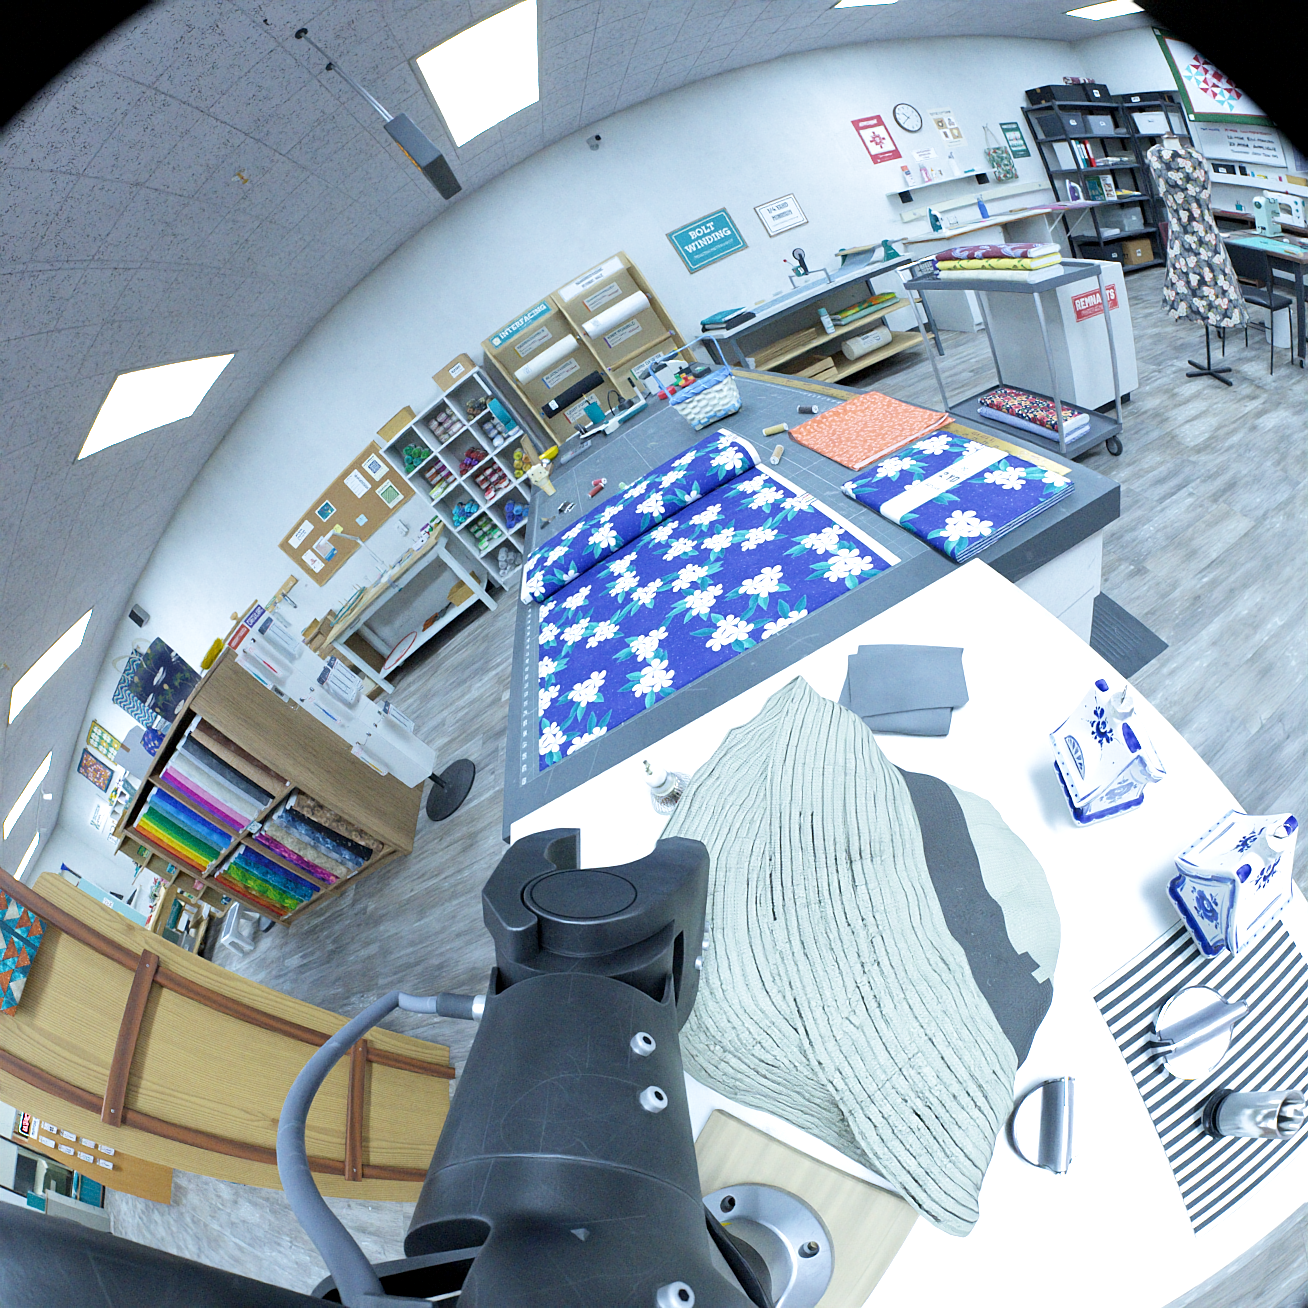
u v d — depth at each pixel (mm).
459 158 1600
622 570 938
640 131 1974
